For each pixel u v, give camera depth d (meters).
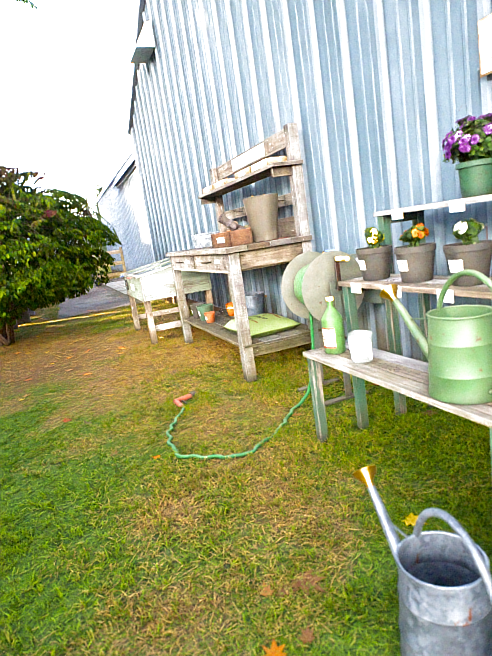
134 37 6.664
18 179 5.839
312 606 1.268
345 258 2.431
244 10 3.621
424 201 2.343
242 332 3.186
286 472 1.939
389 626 1.172
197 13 4.549
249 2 3.566
